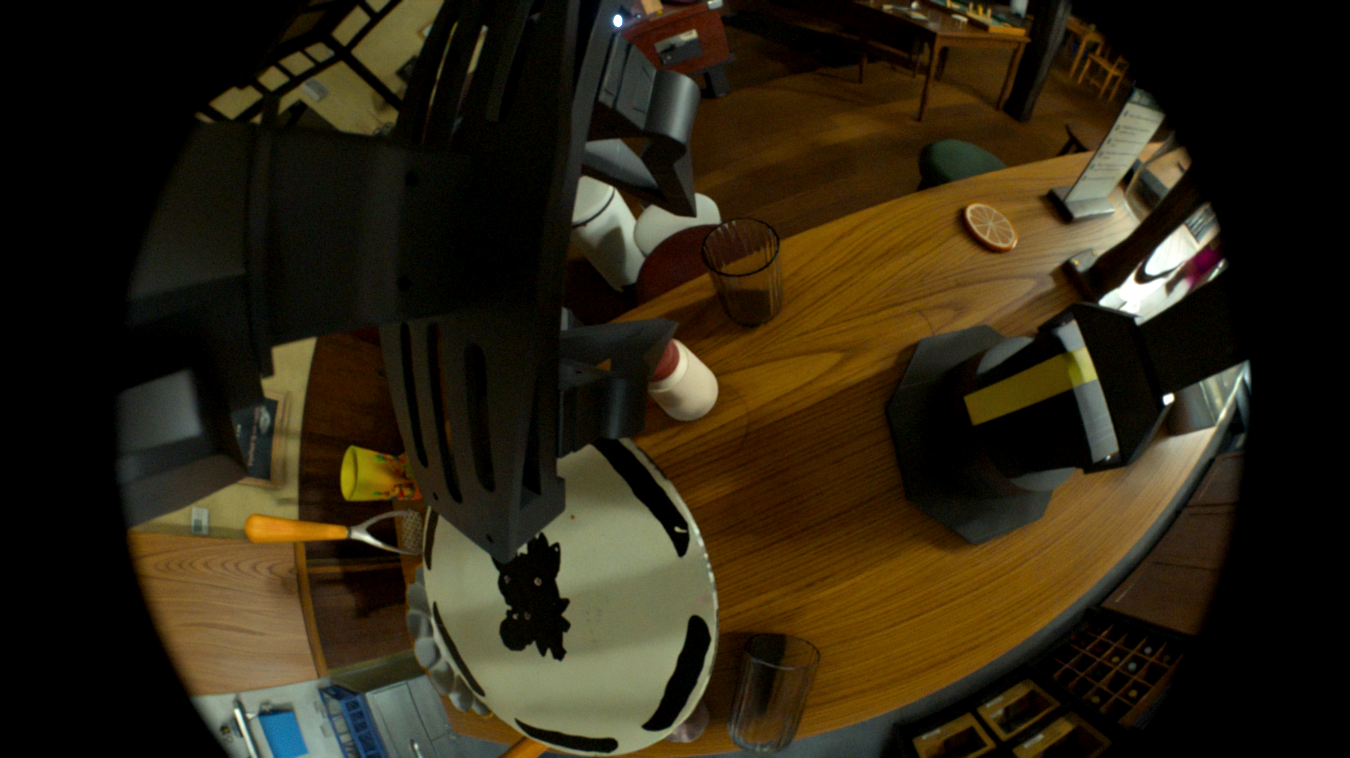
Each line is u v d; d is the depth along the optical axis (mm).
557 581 214
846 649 237
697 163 1860
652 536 202
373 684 756
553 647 203
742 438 315
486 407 77
